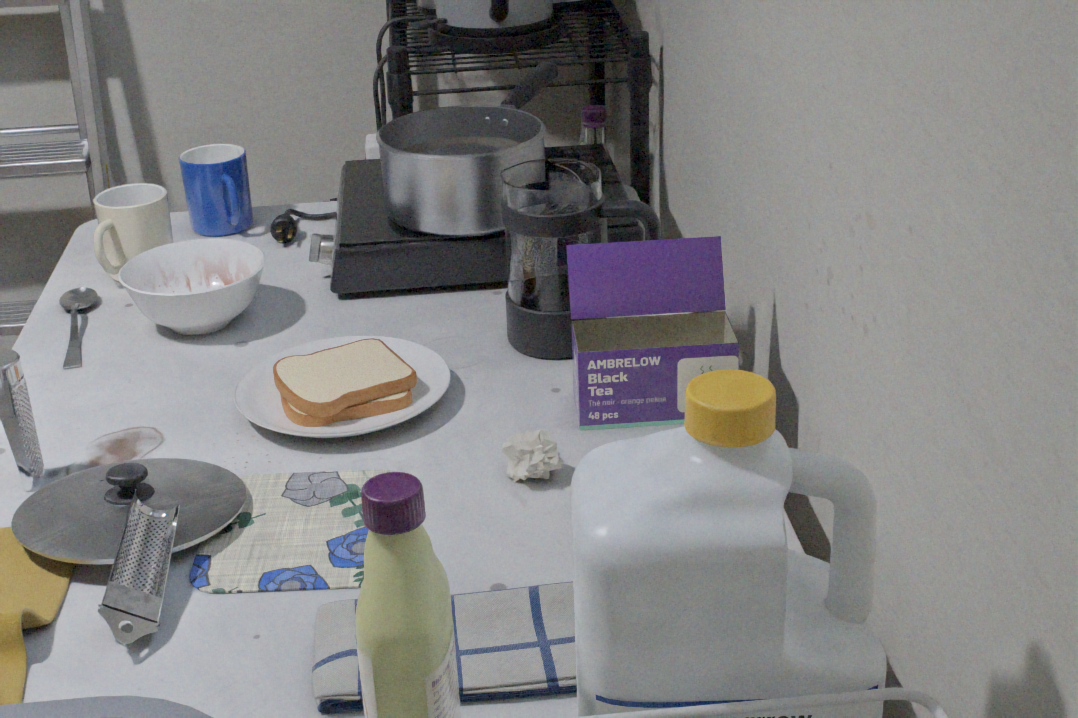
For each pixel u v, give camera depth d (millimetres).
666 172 1880
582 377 1245
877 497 1063
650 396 1258
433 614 770
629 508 741
